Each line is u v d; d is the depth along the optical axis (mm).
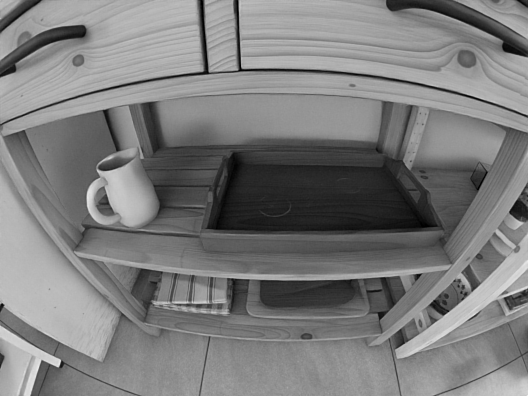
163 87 152
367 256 319
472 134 581
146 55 131
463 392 375
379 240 310
